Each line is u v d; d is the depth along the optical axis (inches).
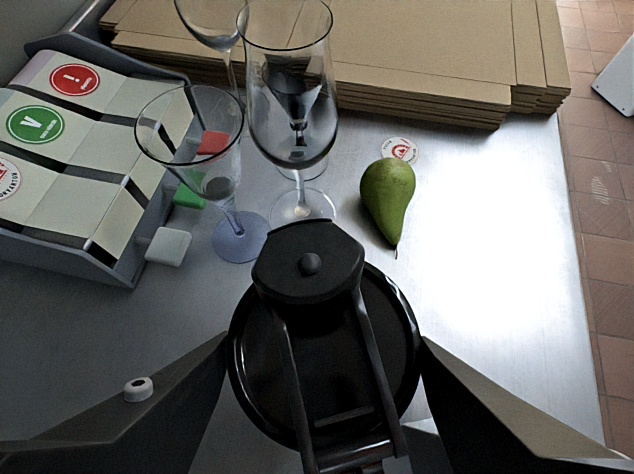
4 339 13.16
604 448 2.57
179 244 13.41
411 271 14.32
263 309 4.87
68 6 18.80
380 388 3.87
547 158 17.05
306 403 4.31
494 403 3.12
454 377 3.61
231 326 4.66
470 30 19.08
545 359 12.67
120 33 19.19
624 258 52.74
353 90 17.62
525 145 17.45
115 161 12.72
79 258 11.26
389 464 11.21
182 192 14.55
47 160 13.64
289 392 3.84
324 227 4.13
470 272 14.28
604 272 51.71
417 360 4.43
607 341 47.05
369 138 17.75
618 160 61.64
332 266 3.90
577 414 11.84
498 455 2.91
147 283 14.17
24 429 11.75
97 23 19.96
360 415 4.24
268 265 3.91
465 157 17.12
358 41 18.70
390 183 13.88
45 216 11.64
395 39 18.75
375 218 14.63
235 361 4.43
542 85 16.97
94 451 2.38
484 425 3.10
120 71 15.27
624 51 62.54
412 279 14.16
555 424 2.84
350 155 17.23
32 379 12.49
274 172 16.78
